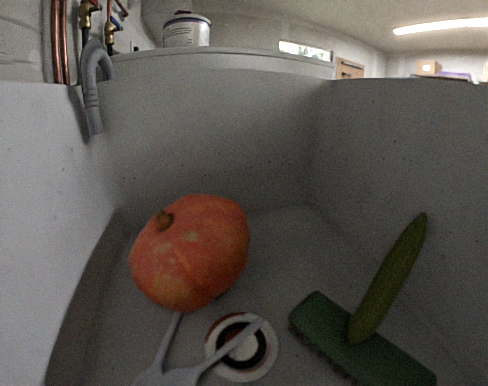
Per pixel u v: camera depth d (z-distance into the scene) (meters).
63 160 0.176
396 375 0.094
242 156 0.356
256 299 0.231
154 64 0.342
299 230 0.368
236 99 0.307
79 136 0.215
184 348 0.165
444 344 0.118
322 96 0.344
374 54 2.932
